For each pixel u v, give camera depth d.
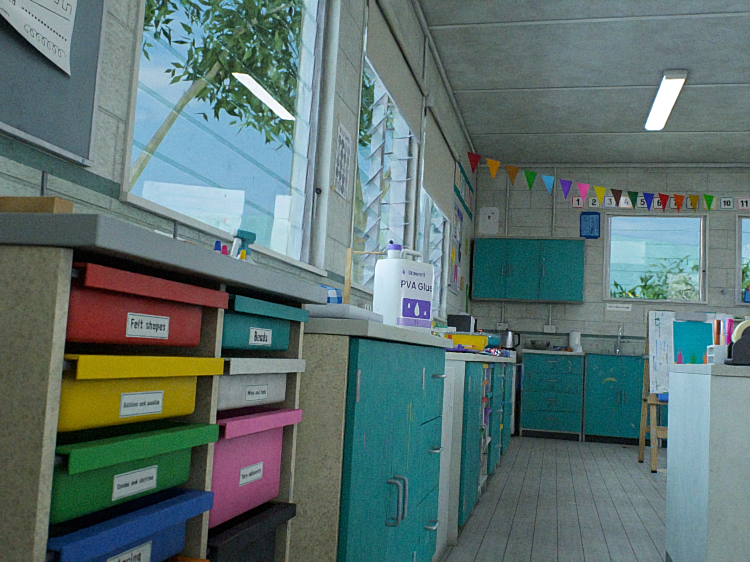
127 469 0.814
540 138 7.228
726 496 2.048
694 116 6.340
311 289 1.254
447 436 2.798
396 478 1.770
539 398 7.313
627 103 6.126
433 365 2.303
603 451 6.468
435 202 5.458
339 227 3.184
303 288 1.214
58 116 1.362
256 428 1.105
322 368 1.415
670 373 2.810
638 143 7.202
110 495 0.784
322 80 3.036
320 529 1.384
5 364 0.681
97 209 1.510
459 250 6.964
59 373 0.683
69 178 1.420
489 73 5.658
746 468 2.043
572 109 6.350
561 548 2.985
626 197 7.897
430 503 2.338
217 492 1.037
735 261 7.580
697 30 4.730
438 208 5.628
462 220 7.106
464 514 3.008
